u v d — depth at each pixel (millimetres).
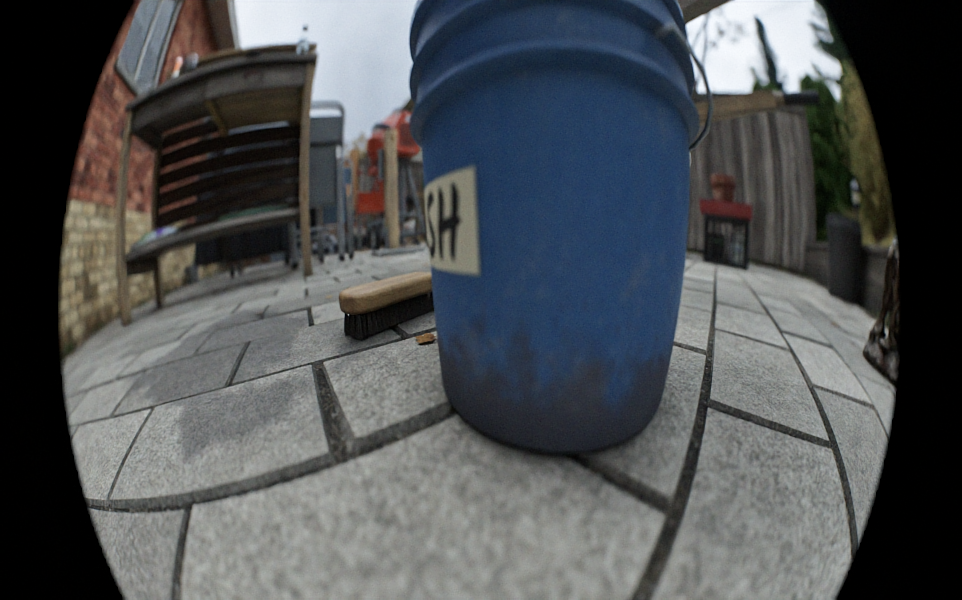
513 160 114
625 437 140
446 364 186
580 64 91
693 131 123
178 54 762
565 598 72
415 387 222
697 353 247
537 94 102
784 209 1488
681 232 122
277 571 66
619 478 126
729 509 77
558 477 131
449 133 133
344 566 81
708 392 178
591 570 81
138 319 468
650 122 98
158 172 603
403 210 2626
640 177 103
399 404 198
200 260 1389
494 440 163
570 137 103
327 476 125
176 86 391
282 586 62
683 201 118
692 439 137
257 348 288
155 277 694
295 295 658
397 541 97
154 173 570
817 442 64
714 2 157
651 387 138
